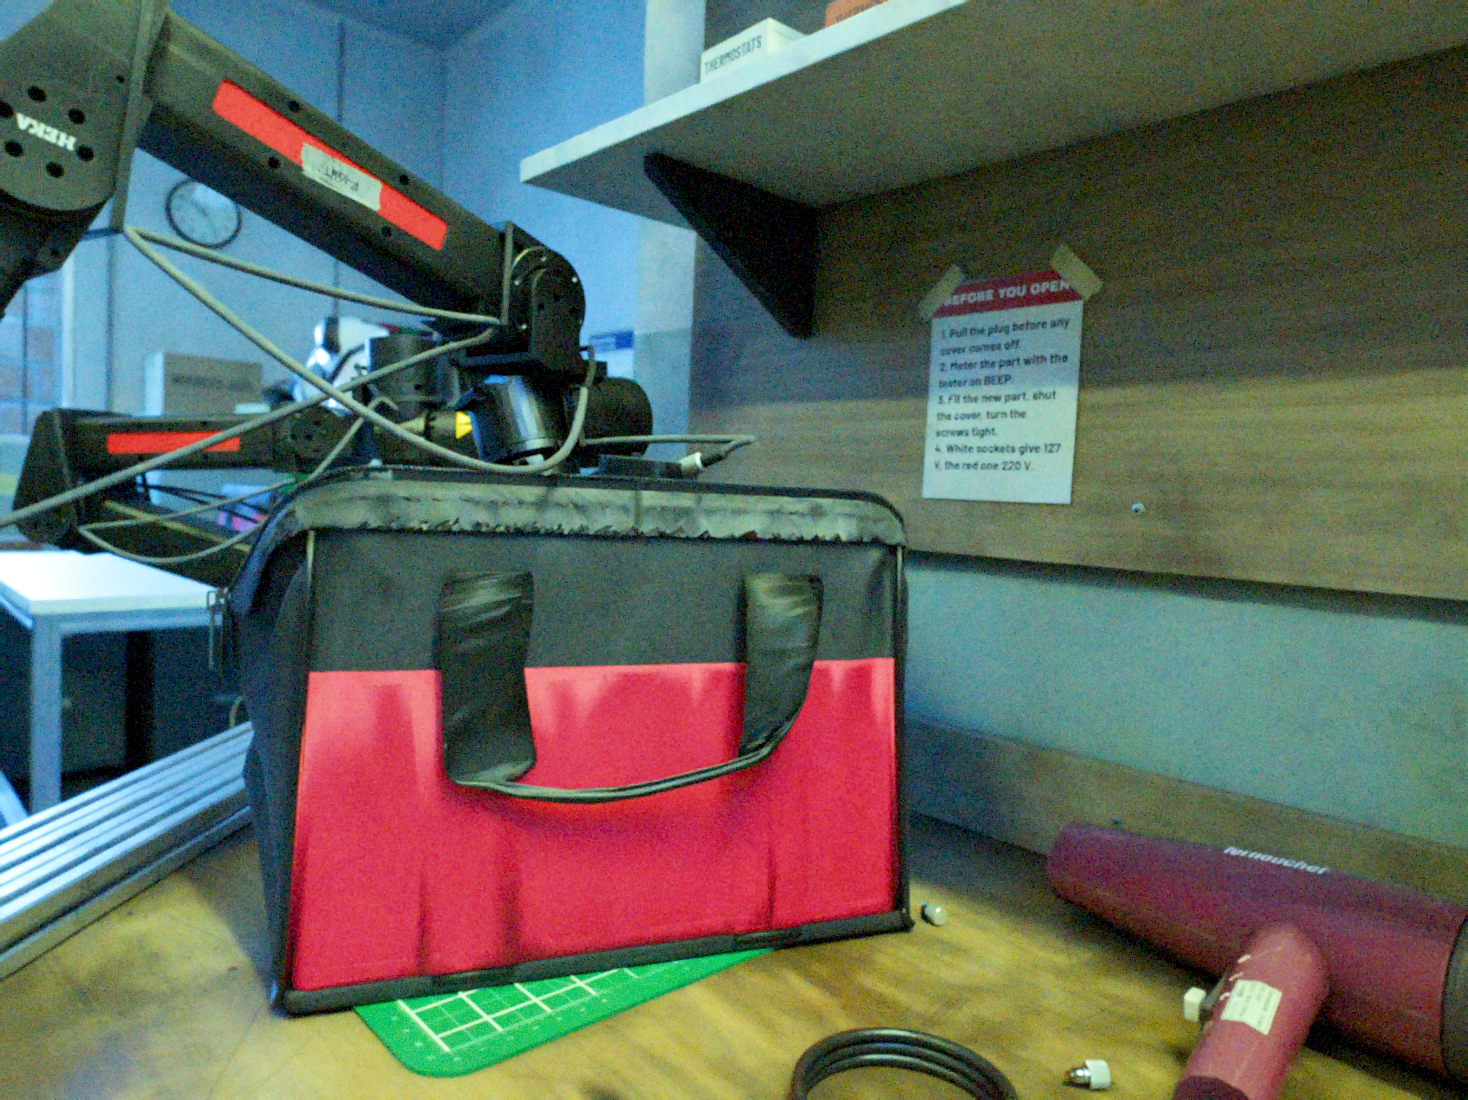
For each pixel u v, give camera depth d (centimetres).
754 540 51.9
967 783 72.8
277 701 45.1
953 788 73.7
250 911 54.2
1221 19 48.8
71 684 329.6
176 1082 38.8
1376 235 53.2
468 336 56.1
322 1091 38.6
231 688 362.6
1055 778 67.4
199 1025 42.8
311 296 432.6
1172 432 61.4
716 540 51.1
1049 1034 45.2
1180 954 50.6
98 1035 41.7
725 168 74.5
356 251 49.7
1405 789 53.8
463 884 45.8
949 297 73.6
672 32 101.4
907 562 79.0
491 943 46.3
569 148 74.7
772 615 50.3
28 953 47.2
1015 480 69.5
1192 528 60.5
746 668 49.4
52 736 210.4
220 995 45.4
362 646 44.8
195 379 370.5
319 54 427.8
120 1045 41.1
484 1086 39.4
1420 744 53.3
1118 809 64.1
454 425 82.3
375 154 48.0
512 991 46.4
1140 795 63.0
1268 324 57.2
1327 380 55.0
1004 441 70.2
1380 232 53.0
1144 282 62.7
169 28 40.6
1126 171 63.6
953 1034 44.8
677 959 50.1
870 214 79.5
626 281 358.9
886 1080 41.1
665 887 49.7
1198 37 50.7
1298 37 50.2
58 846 54.5
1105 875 54.1
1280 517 56.8
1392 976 42.0
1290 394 56.4
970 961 52.1
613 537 49.1
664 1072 40.9
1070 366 66.4
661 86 102.7
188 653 351.8
